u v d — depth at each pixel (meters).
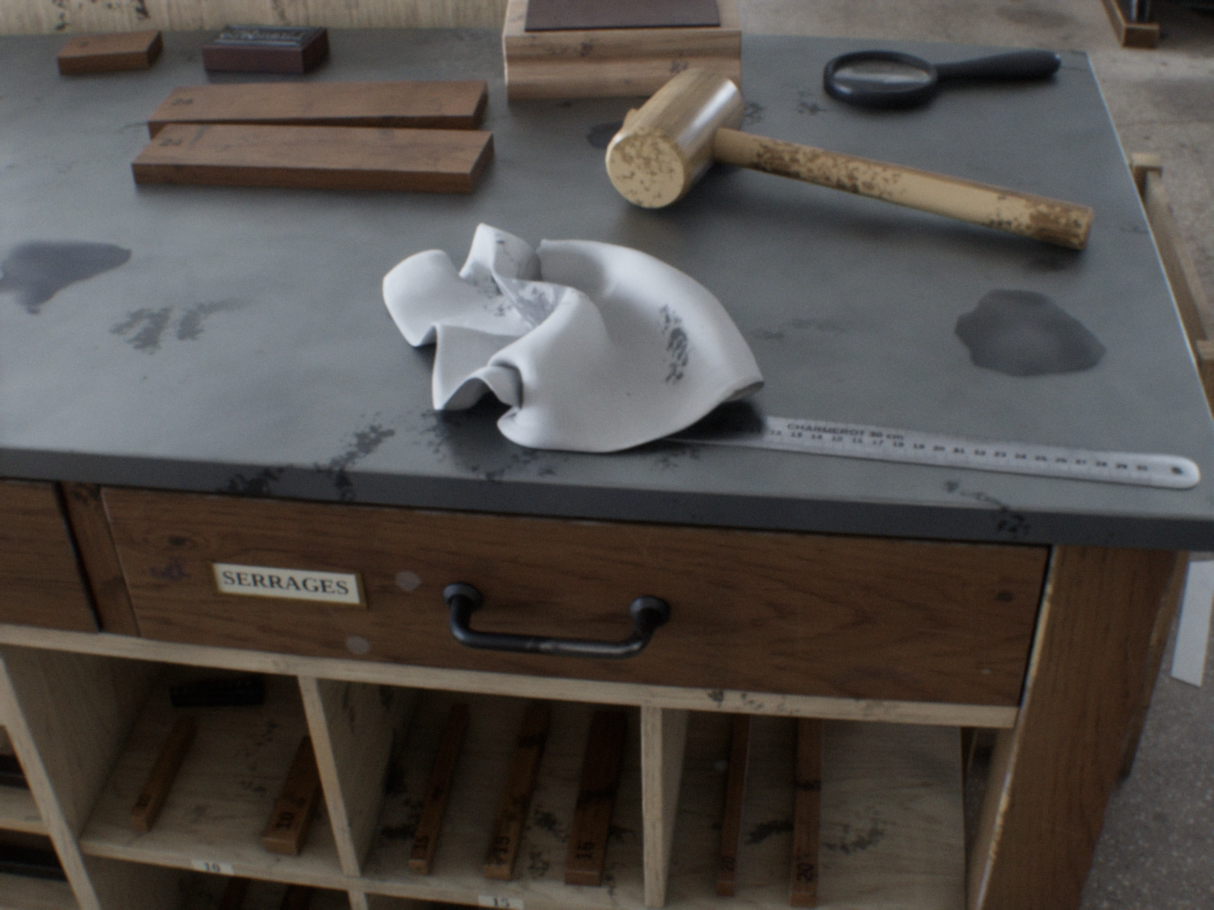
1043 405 0.768
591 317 0.775
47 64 1.217
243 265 0.912
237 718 1.125
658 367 0.792
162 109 1.079
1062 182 0.976
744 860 1.007
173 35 1.254
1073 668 0.787
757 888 0.987
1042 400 0.772
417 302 0.855
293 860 1.013
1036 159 1.005
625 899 0.983
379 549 0.803
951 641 0.788
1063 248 0.903
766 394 0.782
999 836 0.870
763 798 1.051
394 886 0.998
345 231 0.942
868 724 1.106
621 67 1.093
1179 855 1.617
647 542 0.776
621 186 0.946
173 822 1.041
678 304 0.788
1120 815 1.671
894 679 0.808
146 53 1.185
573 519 0.776
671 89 0.967
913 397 0.777
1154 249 0.901
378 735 1.034
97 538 0.835
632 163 0.934
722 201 0.960
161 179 1.009
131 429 0.773
